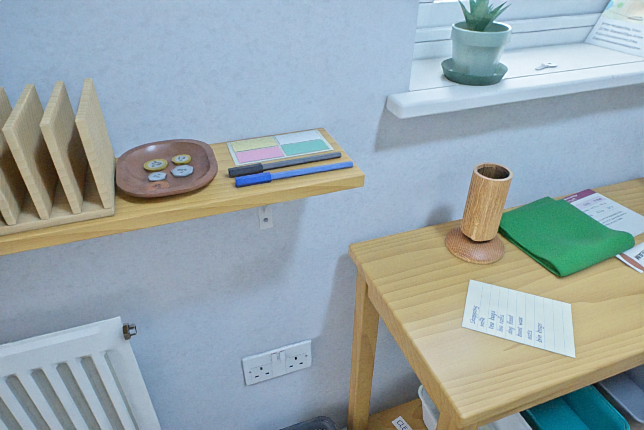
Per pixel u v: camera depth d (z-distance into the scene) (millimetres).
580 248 741
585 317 655
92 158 440
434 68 780
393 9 611
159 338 791
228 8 540
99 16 499
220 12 539
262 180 531
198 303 778
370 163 740
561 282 715
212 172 527
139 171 553
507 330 633
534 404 632
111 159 540
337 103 659
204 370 877
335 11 585
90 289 688
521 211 843
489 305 672
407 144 745
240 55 575
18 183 479
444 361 591
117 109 559
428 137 752
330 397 1084
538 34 885
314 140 632
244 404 981
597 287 706
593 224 812
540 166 888
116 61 530
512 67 786
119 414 753
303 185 534
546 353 602
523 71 767
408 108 647
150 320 762
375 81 661
